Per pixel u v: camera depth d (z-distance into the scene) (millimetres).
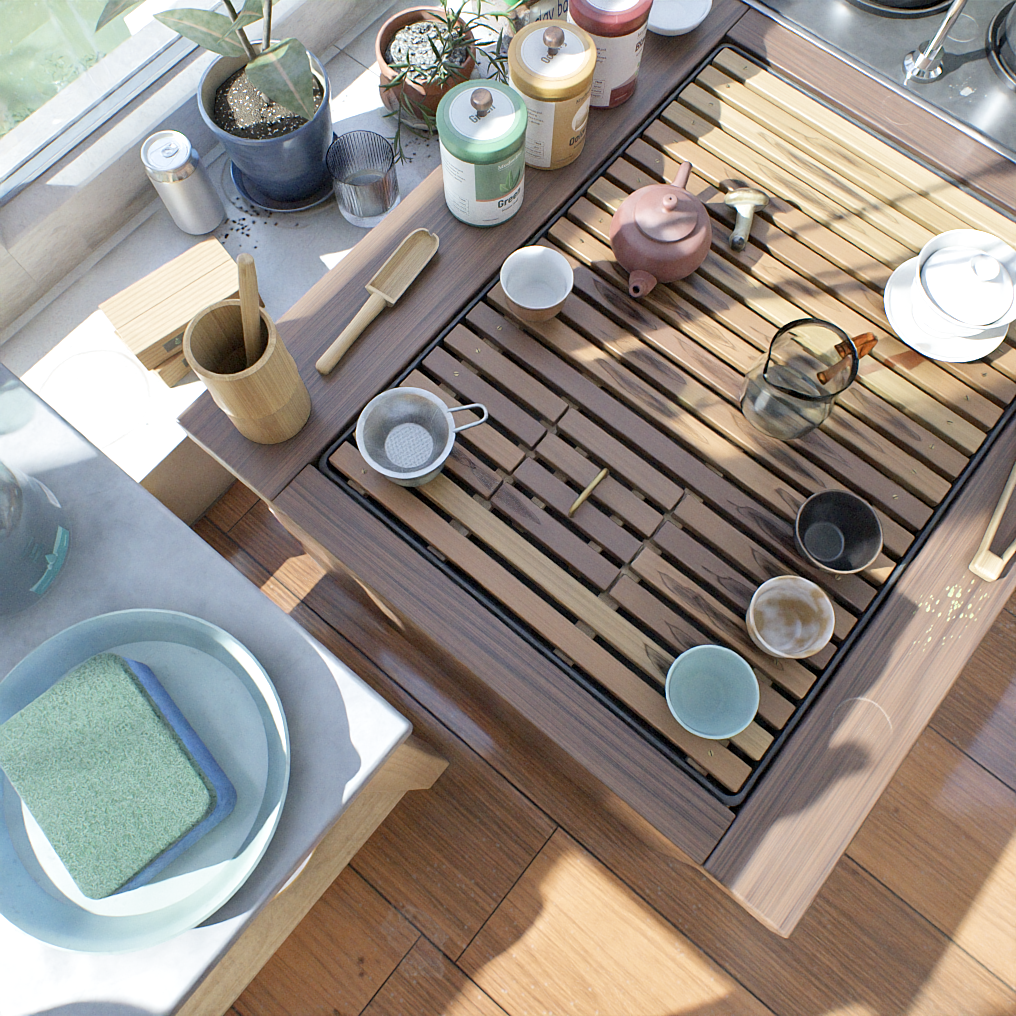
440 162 1156
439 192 780
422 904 1028
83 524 385
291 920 822
